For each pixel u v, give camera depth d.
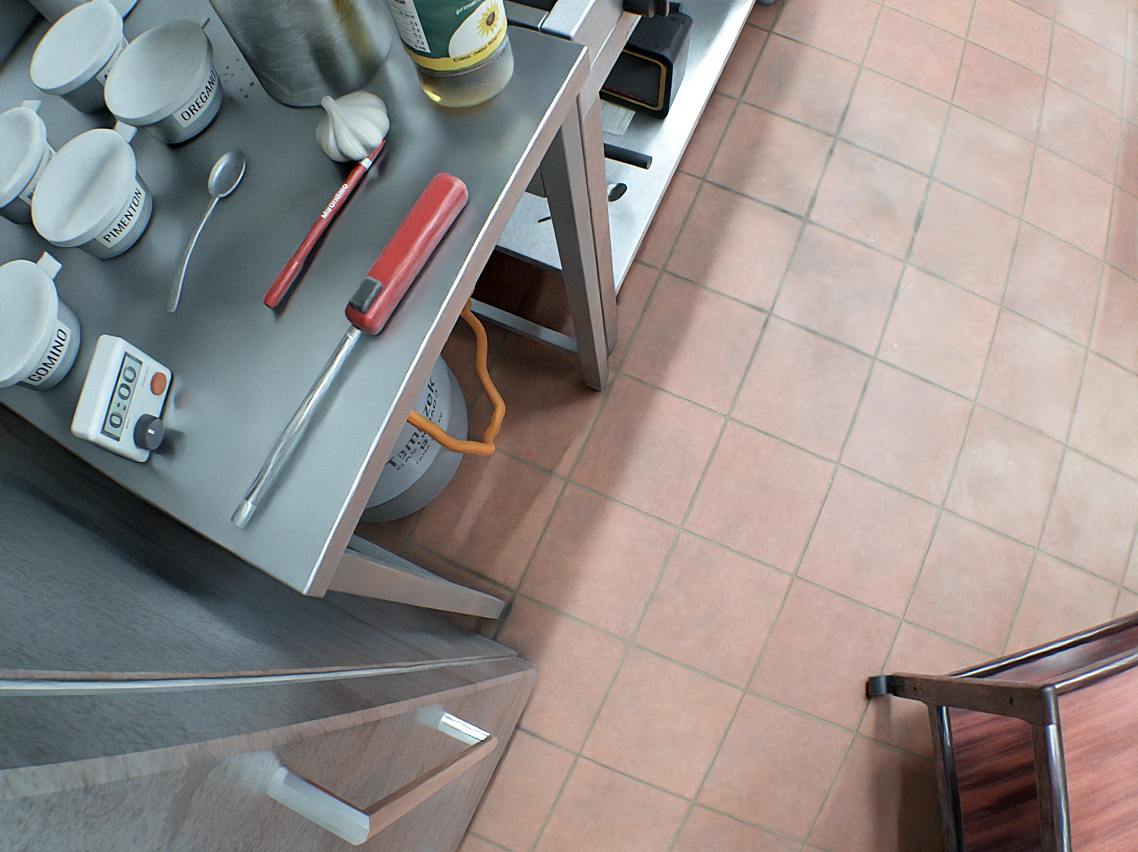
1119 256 1.466
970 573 1.337
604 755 1.302
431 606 0.906
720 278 1.499
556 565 1.388
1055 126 1.550
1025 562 1.333
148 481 0.547
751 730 1.298
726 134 1.575
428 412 1.112
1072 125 1.549
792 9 1.652
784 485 1.398
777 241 1.511
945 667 1.299
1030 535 1.344
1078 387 1.406
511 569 1.391
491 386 1.249
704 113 1.591
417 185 0.591
